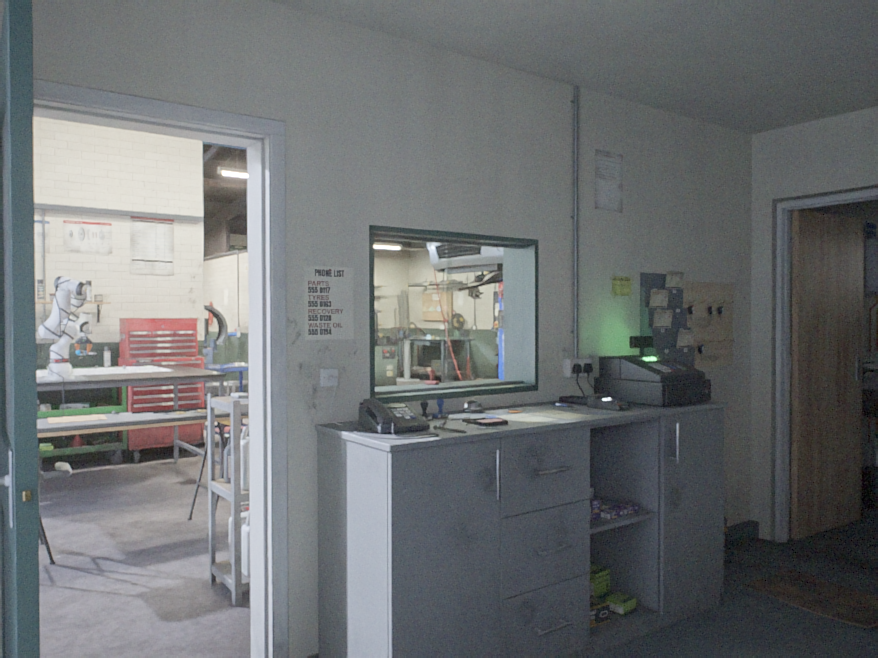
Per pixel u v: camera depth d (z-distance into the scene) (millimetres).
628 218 3613
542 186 3252
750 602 3302
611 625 2858
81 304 5081
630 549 3103
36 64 2051
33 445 1356
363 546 2312
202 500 5186
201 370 5846
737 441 4228
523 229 3186
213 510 3574
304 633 2575
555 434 2590
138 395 6488
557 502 2601
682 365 3291
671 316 3700
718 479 3209
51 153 6499
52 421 4033
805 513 4249
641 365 3161
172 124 2332
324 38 2592
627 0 2467
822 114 3858
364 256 2703
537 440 2537
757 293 4262
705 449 3147
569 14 2579
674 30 2725
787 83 3346
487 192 3059
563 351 3347
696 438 3106
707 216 4019
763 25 2681
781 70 3169
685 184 3893
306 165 2556
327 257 2611
